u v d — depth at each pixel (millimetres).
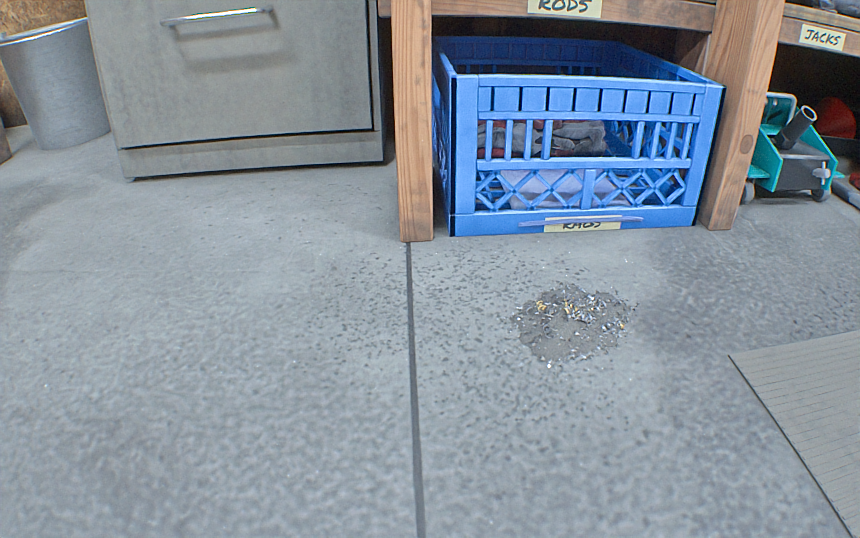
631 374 396
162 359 399
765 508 277
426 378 395
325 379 391
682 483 302
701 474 307
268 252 557
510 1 529
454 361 413
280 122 703
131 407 349
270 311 464
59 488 276
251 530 272
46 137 904
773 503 280
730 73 531
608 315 458
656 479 307
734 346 420
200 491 293
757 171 650
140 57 623
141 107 662
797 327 439
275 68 660
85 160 849
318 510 289
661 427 346
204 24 614
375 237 588
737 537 262
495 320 459
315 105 695
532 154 744
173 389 370
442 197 652
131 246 566
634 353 418
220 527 271
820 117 939
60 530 249
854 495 271
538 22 1176
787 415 341
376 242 578
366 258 548
